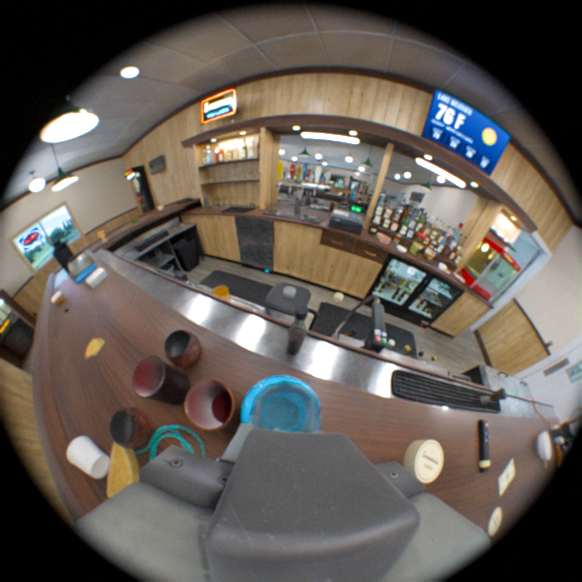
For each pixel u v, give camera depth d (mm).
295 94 674
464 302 1216
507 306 1098
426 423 220
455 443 167
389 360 354
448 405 252
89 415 128
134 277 516
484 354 1426
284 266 2039
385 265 1442
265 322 421
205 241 2175
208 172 1693
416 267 1281
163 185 2019
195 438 192
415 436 205
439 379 319
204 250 2352
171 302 436
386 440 210
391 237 1475
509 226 578
